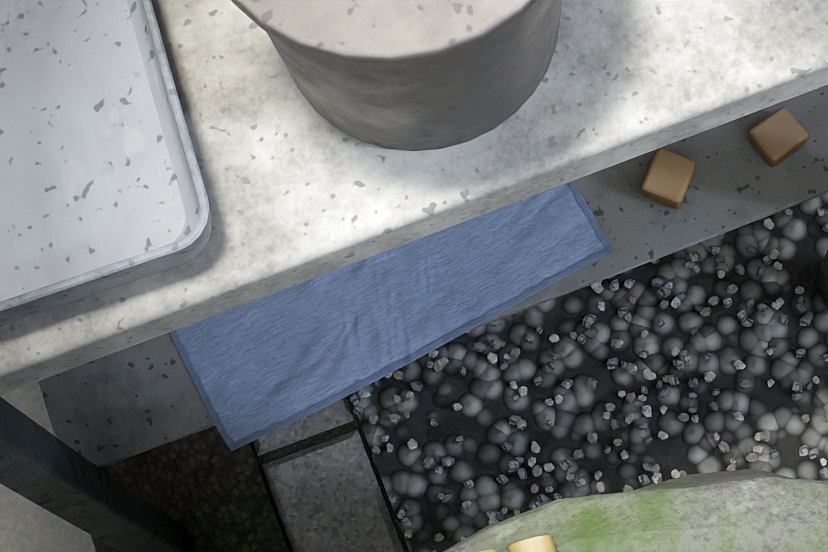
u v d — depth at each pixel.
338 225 0.817
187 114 0.832
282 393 1.242
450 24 0.689
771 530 0.895
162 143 0.823
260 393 1.241
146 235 0.809
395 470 1.464
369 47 0.686
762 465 1.472
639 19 0.851
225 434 1.238
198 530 1.436
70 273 0.802
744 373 1.496
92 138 0.823
